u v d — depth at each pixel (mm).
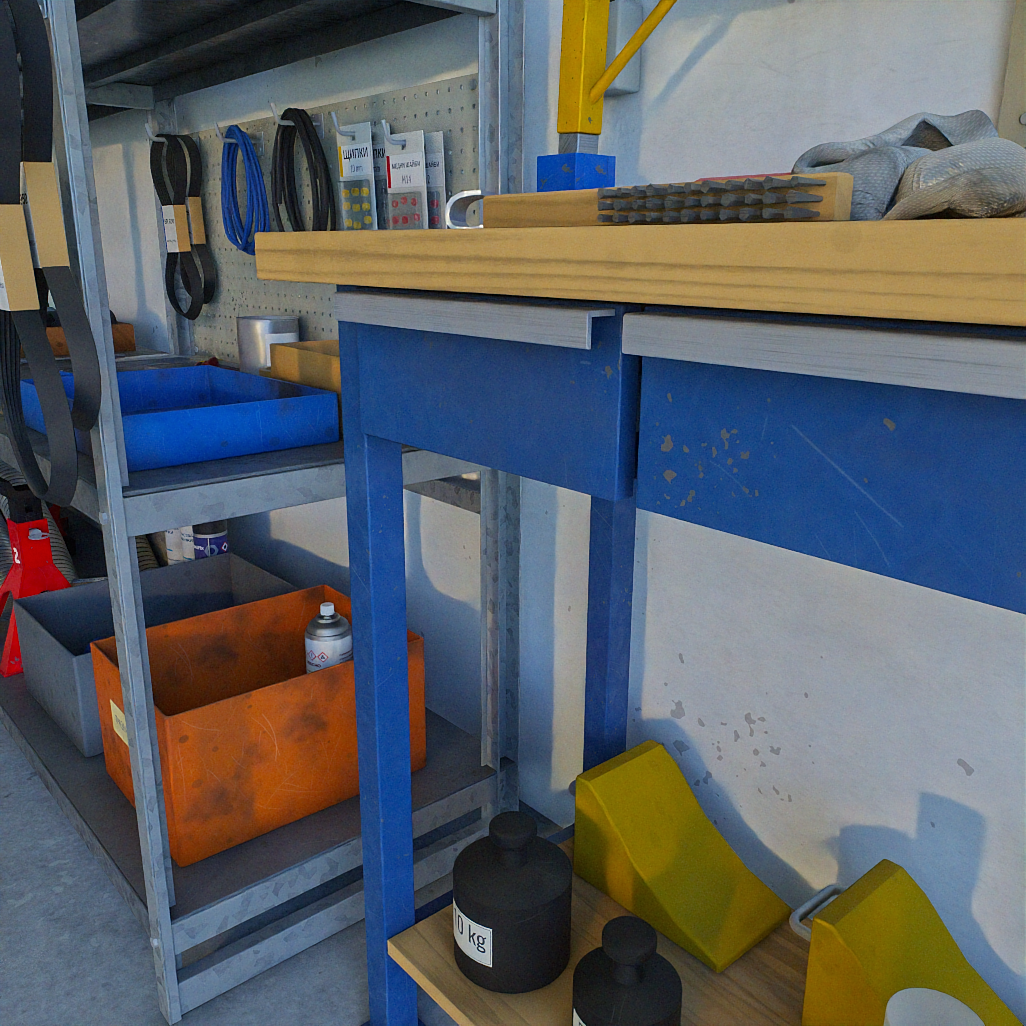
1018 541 408
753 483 508
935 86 818
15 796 1483
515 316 595
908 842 970
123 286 2409
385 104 1289
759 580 1054
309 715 1181
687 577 1134
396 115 1275
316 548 1856
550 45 1149
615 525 1075
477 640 1492
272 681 1453
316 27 1305
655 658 1199
